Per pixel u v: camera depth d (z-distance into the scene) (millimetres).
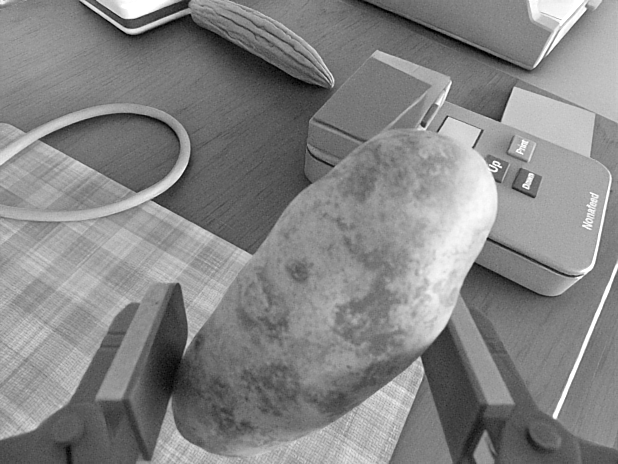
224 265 262
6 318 234
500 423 77
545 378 231
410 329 82
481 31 452
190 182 306
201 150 326
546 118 361
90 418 71
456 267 82
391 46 430
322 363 84
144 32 425
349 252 79
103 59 393
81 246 265
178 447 200
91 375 85
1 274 251
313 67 364
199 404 94
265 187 306
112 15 414
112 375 80
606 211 308
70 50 400
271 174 314
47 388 213
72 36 415
